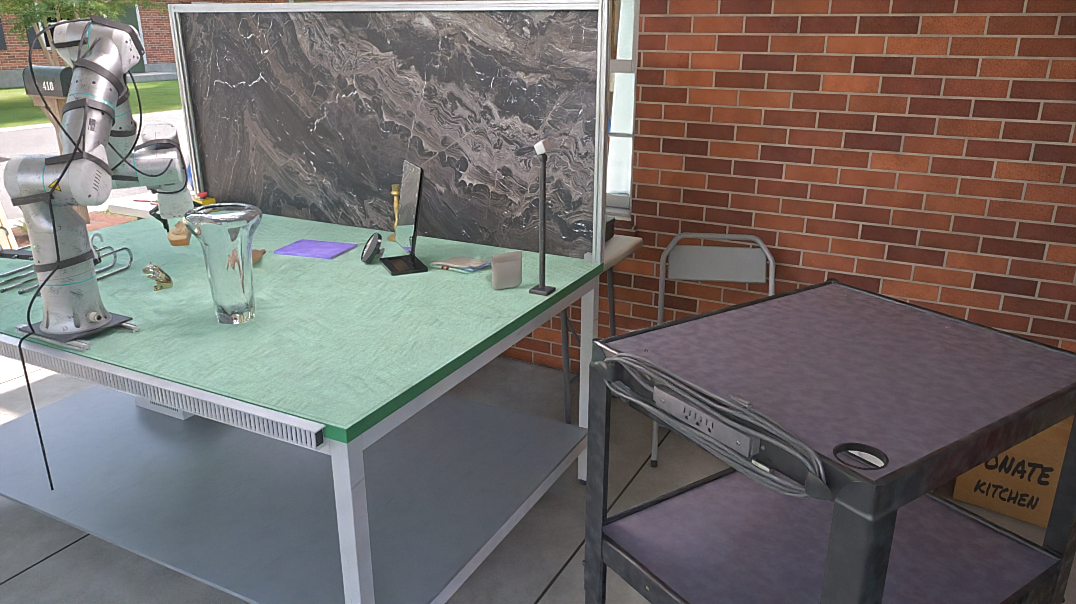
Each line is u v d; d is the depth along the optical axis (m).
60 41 1.970
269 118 3.123
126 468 2.531
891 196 2.923
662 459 3.048
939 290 2.939
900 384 1.233
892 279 3.005
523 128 2.628
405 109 2.819
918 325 1.480
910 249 2.945
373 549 2.144
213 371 1.793
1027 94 2.636
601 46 2.401
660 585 1.350
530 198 2.693
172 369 1.803
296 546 2.155
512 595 2.317
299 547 2.151
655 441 3.003
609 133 3.534
